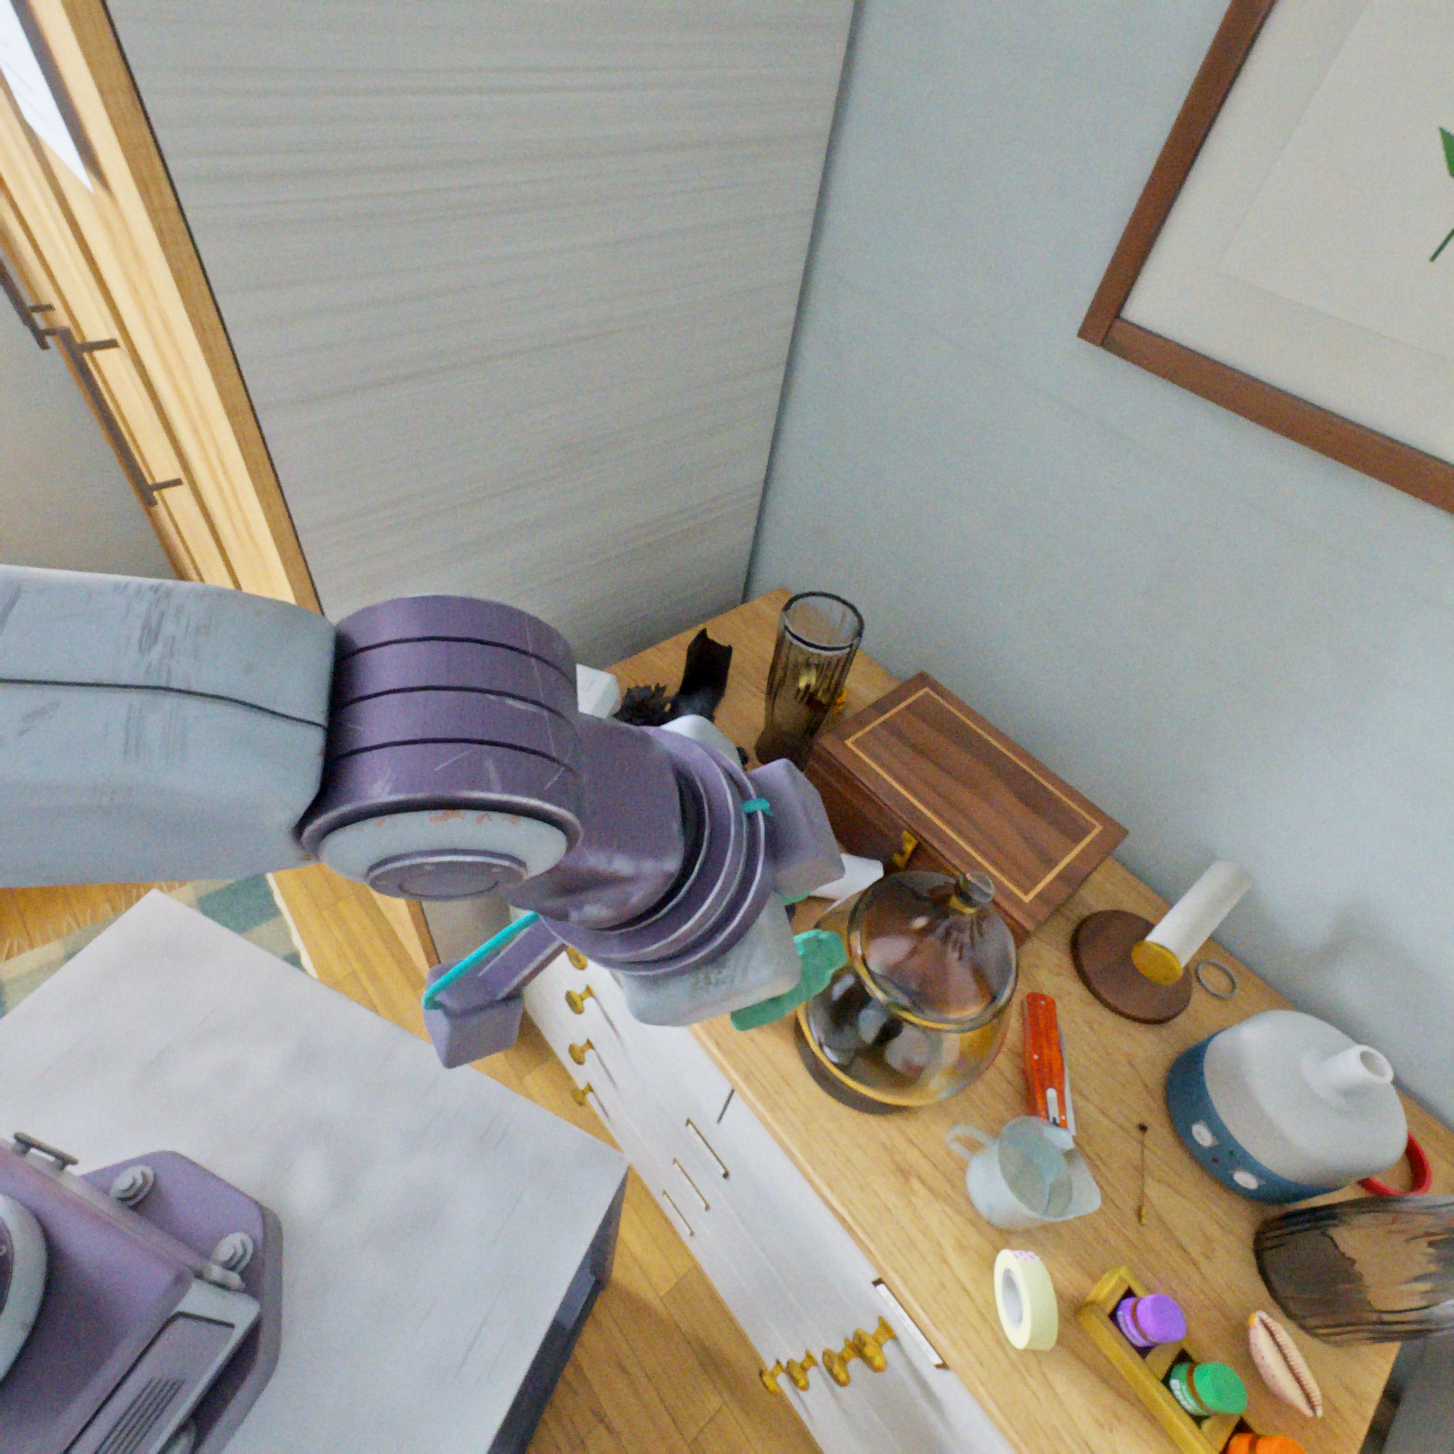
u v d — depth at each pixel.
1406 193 0.499
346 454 0.648
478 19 0.523
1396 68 0.483
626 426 0.825
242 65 0.466
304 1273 0.606
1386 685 0.625
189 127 0.468
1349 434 0.559
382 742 0.128
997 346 0.742
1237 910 0.808
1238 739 0.731
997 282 0.716
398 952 1.568
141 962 0.735
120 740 0.110
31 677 0.109
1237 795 0.755
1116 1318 0.576
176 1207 0.585
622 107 0.616
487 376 0.686
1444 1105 0.741
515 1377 0.583
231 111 0.475
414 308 0.610
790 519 1.062
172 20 0.439
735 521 1.054
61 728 0.108
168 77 0.451
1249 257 0.566
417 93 0.526
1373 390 0.547
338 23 0.481
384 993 1.513
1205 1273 0.623
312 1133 0.664
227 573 1.023
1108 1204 0.644
